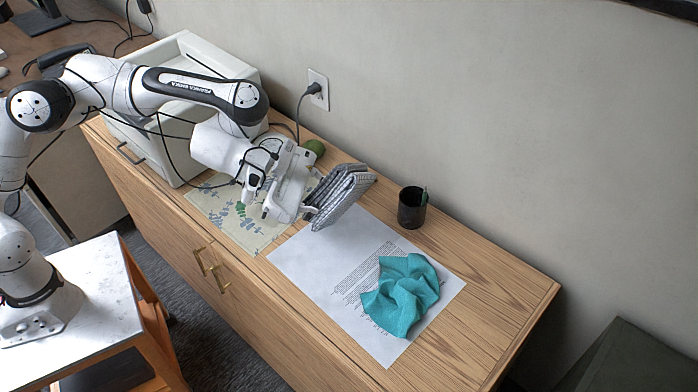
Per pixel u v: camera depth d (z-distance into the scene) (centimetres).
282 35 138.5
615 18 73.9
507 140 102.6
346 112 138.2
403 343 102.8
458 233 123.3
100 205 195.1
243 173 101.0
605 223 97.1
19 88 88.6
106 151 149.6
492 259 117.5
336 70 130.2
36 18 206.9
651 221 89.6
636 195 88.7
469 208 124.3
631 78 77.3
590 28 77.3
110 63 96.3
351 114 137.0
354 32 116.6
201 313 189.9
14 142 96.1
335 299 110.5
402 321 104.3
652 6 68.0
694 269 89.0
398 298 107.6
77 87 94.8
